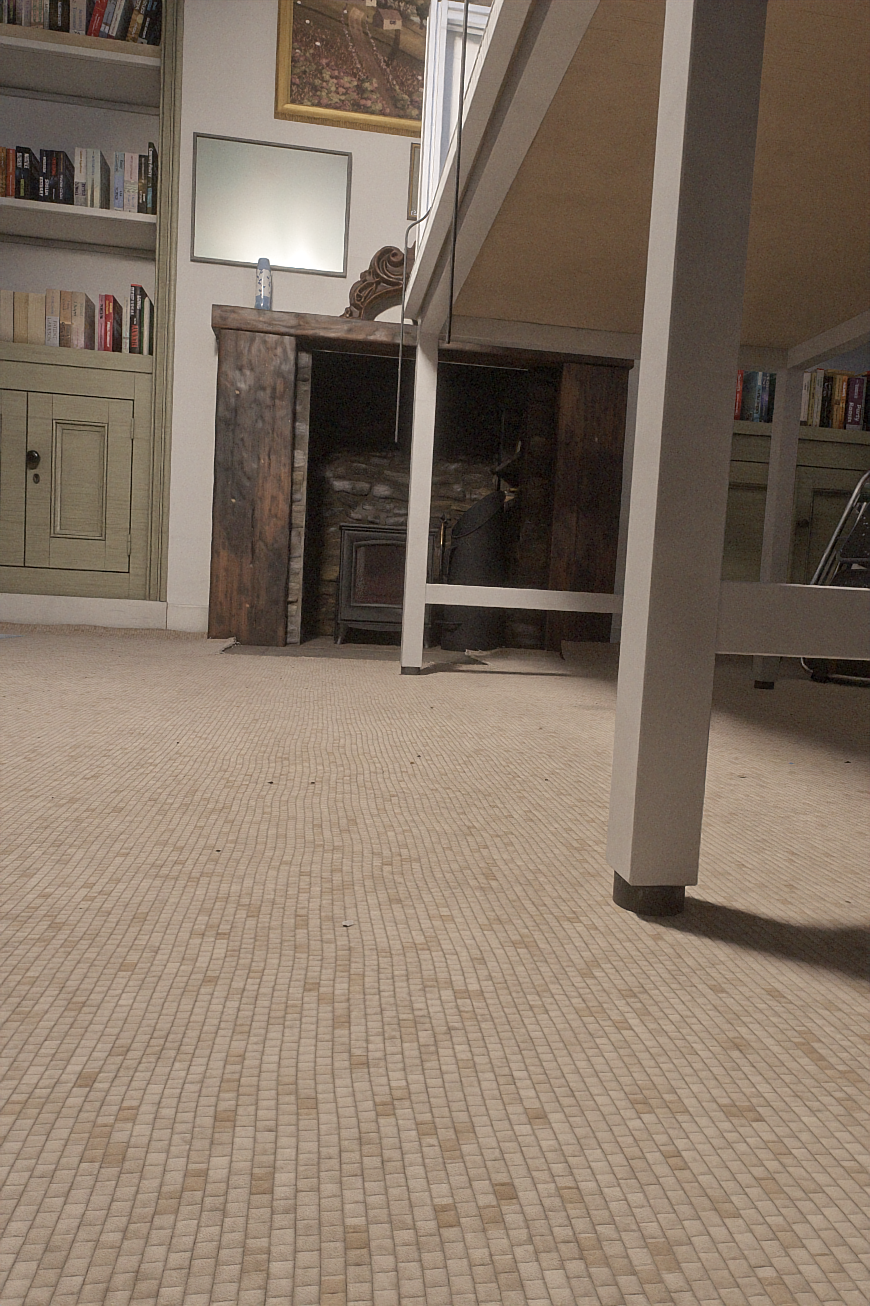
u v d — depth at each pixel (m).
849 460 3.064
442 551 3.425
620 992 0.441
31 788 0.787
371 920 0.518
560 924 0.528
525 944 0.495
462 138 1.169
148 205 2.712
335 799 0.806
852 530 2.579
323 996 0.419
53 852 0.612
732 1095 0.354
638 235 1.489
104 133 2.882
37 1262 0.250
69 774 0.849
